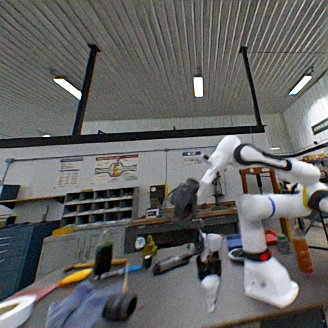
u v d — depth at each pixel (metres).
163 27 3.968
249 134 3.770
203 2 3.502
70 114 7.486
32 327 0.551
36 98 6.124
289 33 4.478
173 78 5.763
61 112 7.243
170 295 0.646
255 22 4.075
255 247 0.667
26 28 3.679
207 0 3.491
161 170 3.283
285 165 0.632
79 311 0.604
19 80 5.170
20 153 3.127
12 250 2.167
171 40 4.310
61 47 4.214
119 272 0.859
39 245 2.342
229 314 0.521
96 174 3.129
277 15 3.958
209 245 1.060
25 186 2.941
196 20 3.879
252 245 0.672
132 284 0.755
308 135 7.516
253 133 3.790
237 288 0.648
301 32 4.485
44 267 2.178
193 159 3.425
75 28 3.768
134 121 8.509
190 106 7.864
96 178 3.105
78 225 2.566
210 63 5.270
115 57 4.680
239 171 3.143
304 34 4.557
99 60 4.727
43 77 5.147
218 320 0.502
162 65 5.113
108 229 2.424
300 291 0.594
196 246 1.127
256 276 0.623
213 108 8.296
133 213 2.734
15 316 0.559
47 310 0.631
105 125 8.276
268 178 3.449
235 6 3.664
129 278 0.812
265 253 0.657
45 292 0.747
